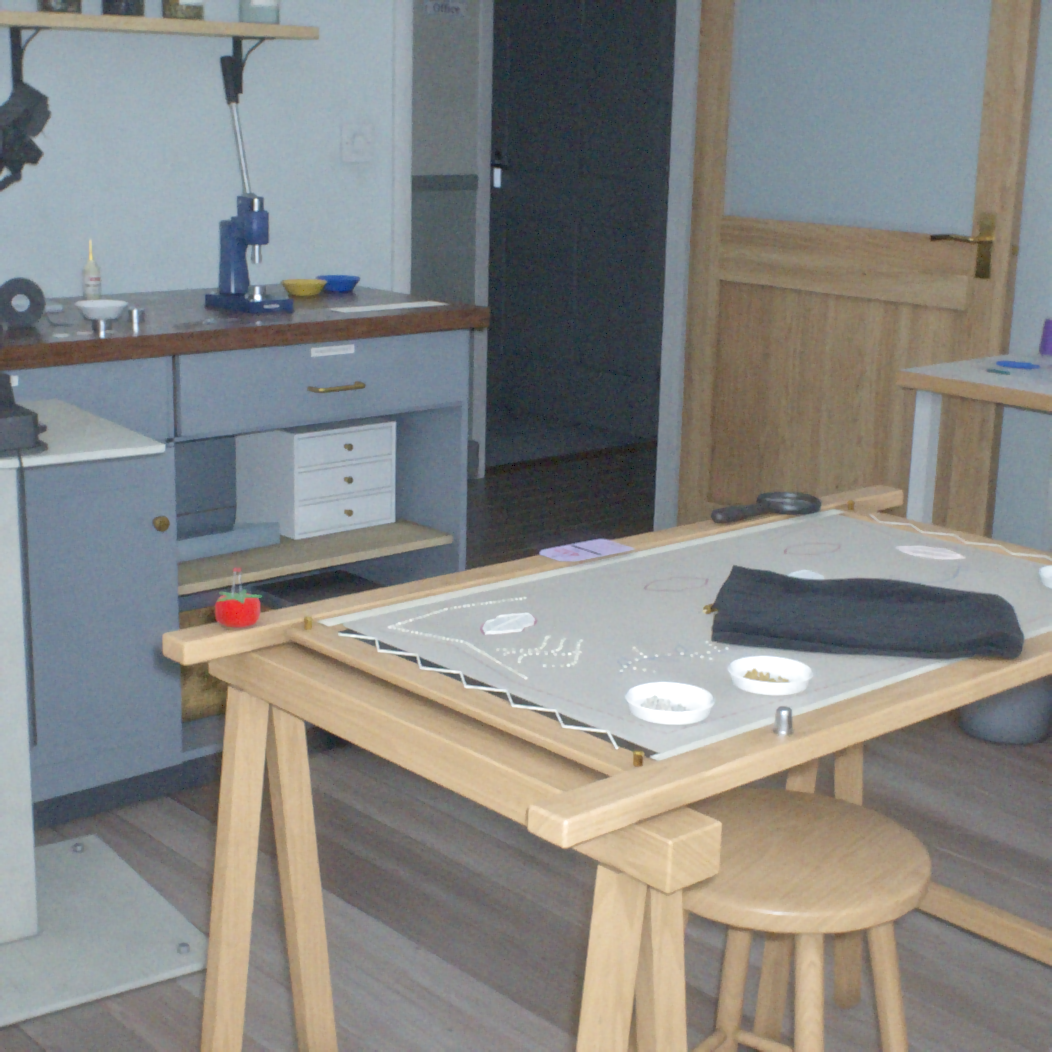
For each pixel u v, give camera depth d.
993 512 4.171
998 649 1.707
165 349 3.054
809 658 1.711
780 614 1.817
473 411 6.077
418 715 1.578
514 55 7.157
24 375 2.911
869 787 3.472
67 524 3.014
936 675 1.649
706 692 1.563
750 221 4.556
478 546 5.231
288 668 1.697
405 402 3.465
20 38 3.365
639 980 1.439
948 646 1.711
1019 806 3.397
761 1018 2.495
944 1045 2.530
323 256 3.941
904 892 1.842
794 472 4.586
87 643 3.086
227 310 3.377
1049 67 4.035
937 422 3.686
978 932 2.306
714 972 2.724
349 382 3.363
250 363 3.204
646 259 6.748
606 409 7.036
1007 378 3.573
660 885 1.341
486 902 2.939
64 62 3.439
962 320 4.133
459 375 3.545
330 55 3.847
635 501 5.860
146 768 3.225
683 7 4.680
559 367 7.208
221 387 3.172
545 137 7.091
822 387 4.476
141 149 3.587
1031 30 3.883
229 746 1.775
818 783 3.485
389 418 3.780
